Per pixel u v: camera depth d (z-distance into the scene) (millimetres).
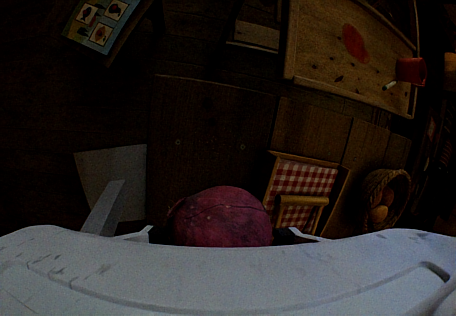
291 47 262
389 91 380
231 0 846
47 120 769
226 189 120
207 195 114
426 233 52
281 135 321
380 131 401
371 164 428
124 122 916
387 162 454
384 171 393
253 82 1036
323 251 63
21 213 840
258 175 326
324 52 300
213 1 826
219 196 111
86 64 757
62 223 966
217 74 970
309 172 330
